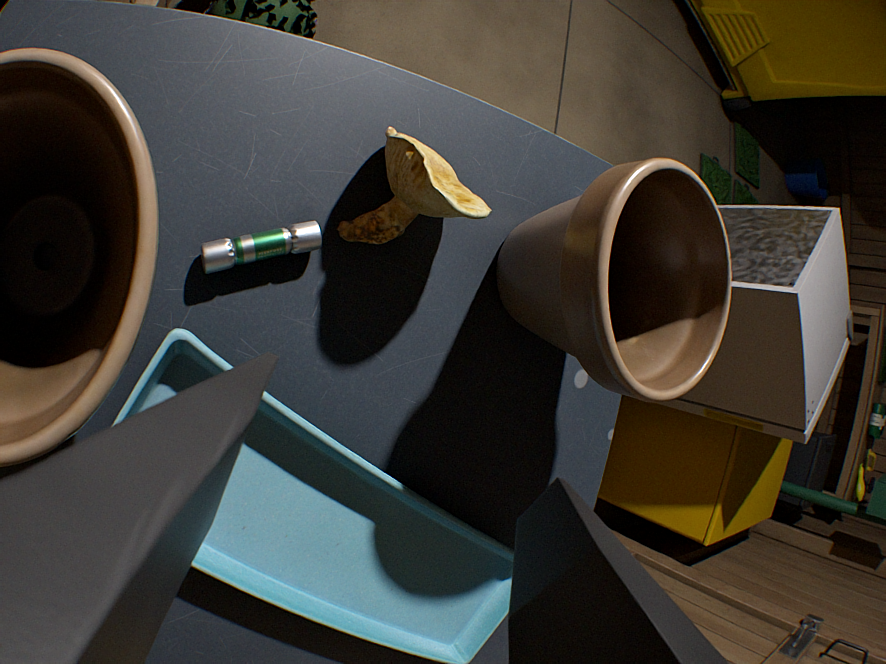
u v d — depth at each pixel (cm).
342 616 24.8
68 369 11.9
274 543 23.0
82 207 16.0
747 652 91.9
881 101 210.7
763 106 239.5
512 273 25.7
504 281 26.8
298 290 22.6
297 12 60.2
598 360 20.2
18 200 14.0
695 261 25.4
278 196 21.4
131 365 18.9
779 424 110.9
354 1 113.1
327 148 22.2
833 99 247.2
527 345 30.1
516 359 29.8
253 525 22.4
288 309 22.5
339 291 23.7
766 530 196.4
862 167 234.1
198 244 19.9
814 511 239.6
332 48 21.2
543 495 7.1
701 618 111.8
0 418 10.0
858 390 237.0
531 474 31.9
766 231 113.0
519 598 6.3
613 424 35.5
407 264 25.3
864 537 188.9
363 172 23.3
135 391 17.4
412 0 121.5
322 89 21.5
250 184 20.6
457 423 28.3
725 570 158.0
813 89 157.7
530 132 28.1
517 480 31.3
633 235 26.9
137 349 19.0
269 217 21.4
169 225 19.0
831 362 109.1
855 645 74.3
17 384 11.5
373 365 25.2
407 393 26.4
